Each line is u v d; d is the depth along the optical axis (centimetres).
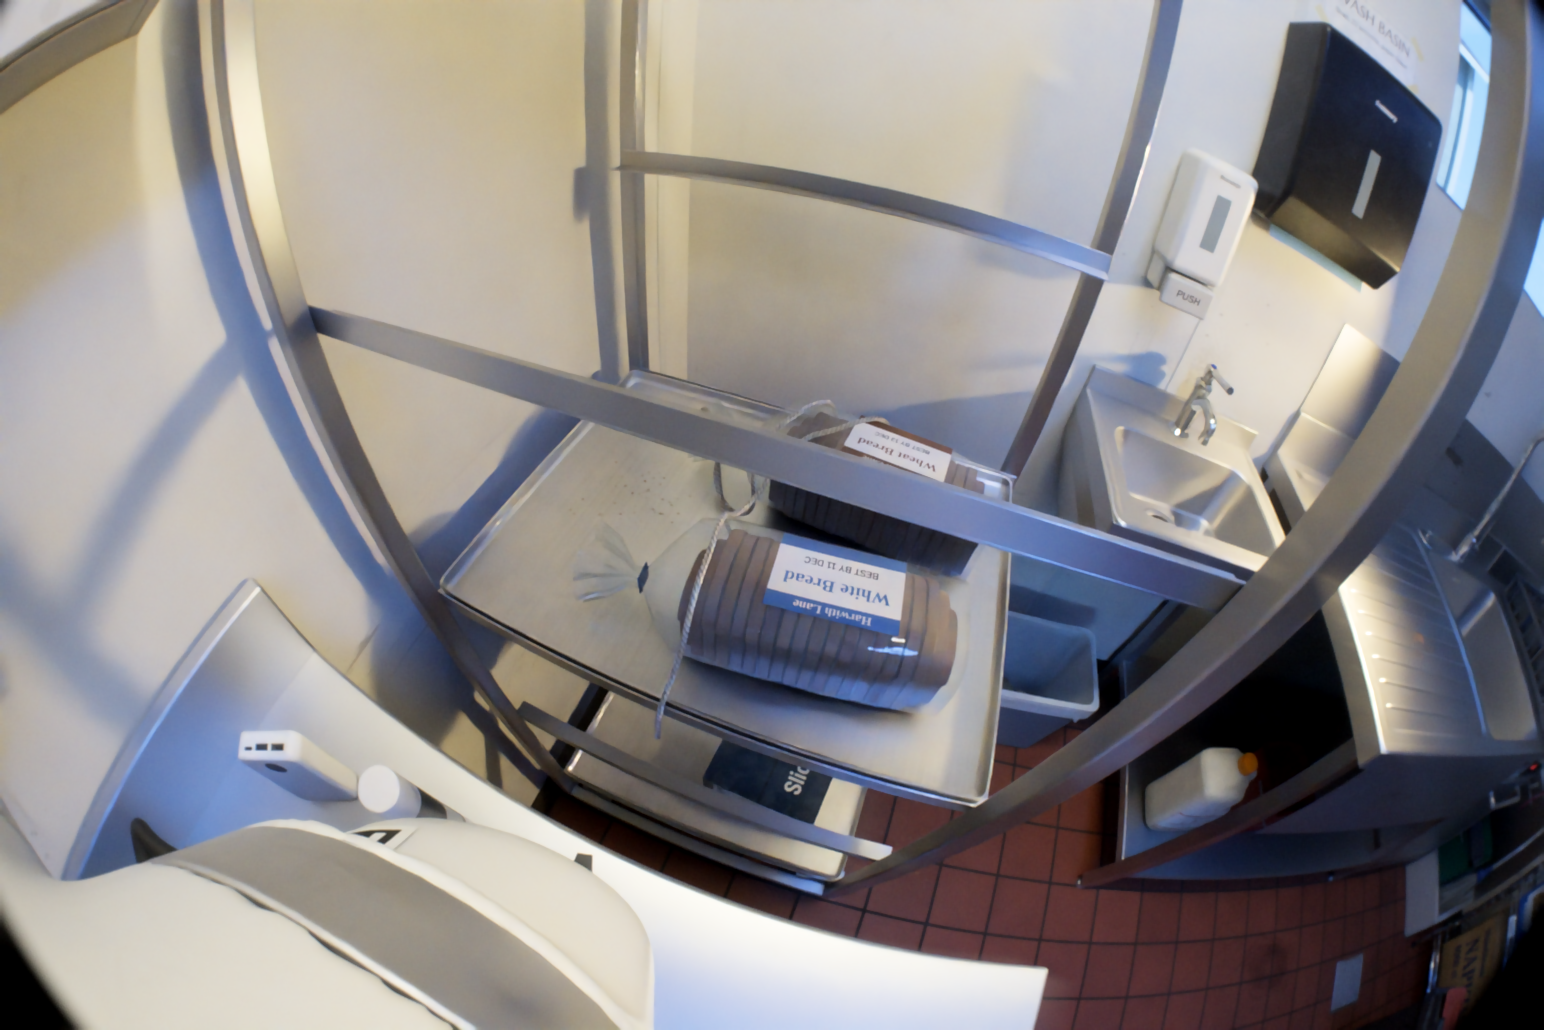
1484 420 44.5
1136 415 84.3
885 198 54.6
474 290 52.7
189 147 17.6
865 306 96.8
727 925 28.3
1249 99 48.5
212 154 19.7
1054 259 50.0
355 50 27.0
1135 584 19.3
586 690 112.2
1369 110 31.0
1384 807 38.4
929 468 55.4
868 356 103.0
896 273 90.8
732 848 86.1
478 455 61.6
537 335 66.4
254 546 32.5
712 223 96.3
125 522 19.5
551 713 97.5
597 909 7.3
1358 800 39.3
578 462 67.8
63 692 11.9
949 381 100.1
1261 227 59.3
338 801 28.8
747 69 76.0
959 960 26.3
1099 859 97.6
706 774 89.5
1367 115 31.6
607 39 55.7
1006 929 87.1
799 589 43.3
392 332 25.8
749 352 111.7
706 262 101.9
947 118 71.4
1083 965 76.9
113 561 18.4
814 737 44.9
